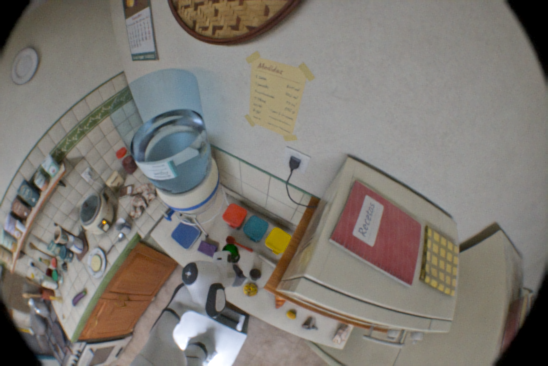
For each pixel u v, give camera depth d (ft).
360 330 1.904
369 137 1.159
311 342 2.972
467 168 0.710
